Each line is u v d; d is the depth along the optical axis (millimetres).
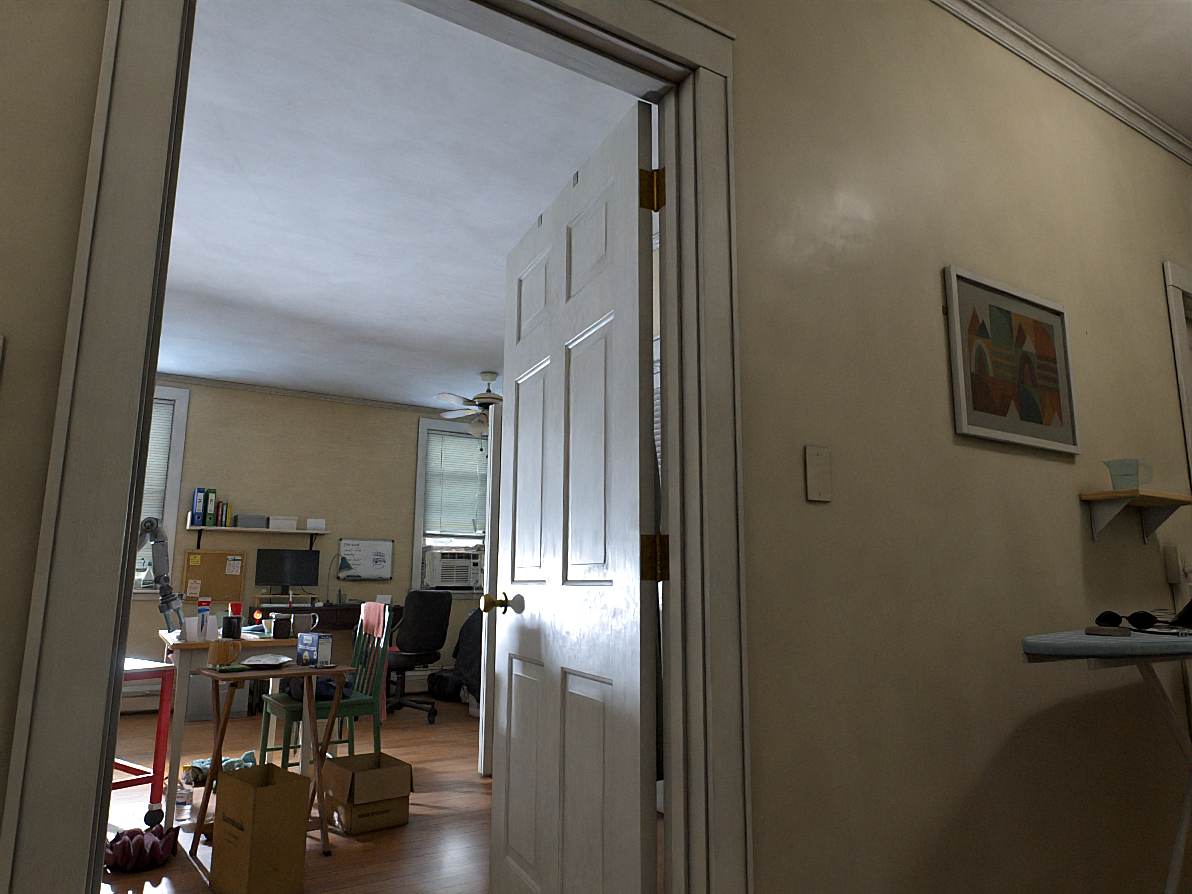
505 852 2097
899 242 1910
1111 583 2211
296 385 6581
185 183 3254
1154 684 1720
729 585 1441
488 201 3389
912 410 1841
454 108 2727
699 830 1367
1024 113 2341
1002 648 1892
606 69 1589
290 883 2436
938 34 2147
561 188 3273
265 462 6570
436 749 4649
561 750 1805
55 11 1008
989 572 1909
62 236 976
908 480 1794
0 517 902
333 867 2712
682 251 1578
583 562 1773
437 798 3591
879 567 1698
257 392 6617
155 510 6111
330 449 6871
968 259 2062
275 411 6672
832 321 1734
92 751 900
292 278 4263
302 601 6566
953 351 1944
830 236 1773
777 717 1482
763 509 1541
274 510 6553
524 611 2100
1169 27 2309
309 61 2486
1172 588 2401
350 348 5531
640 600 1512
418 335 5230
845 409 1714
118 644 983
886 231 1888
